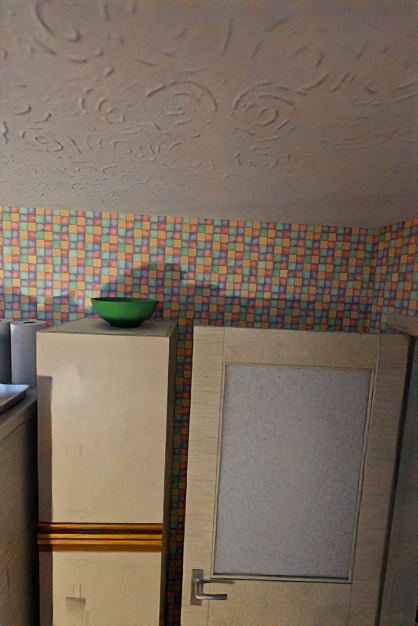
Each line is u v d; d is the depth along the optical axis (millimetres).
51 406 820
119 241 1119
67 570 876
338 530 1038
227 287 1157
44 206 1058
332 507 1029
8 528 762
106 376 818
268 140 500
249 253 1146
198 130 478
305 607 1053
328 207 890
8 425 741
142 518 868
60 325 913
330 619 1059
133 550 872
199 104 409
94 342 806
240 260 1148
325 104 395
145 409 833
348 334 948
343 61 319
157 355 818
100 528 876
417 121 423
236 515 1030
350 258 1166
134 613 901
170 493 1228
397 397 972
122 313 873
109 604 894
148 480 856
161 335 832
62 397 819
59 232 1106
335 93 372
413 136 464
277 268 1158
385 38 288
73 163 644
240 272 1153
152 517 870
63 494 849
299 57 317
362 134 466
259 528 1035
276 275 1160
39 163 653
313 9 261
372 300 1169
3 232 1097
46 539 855
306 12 265
